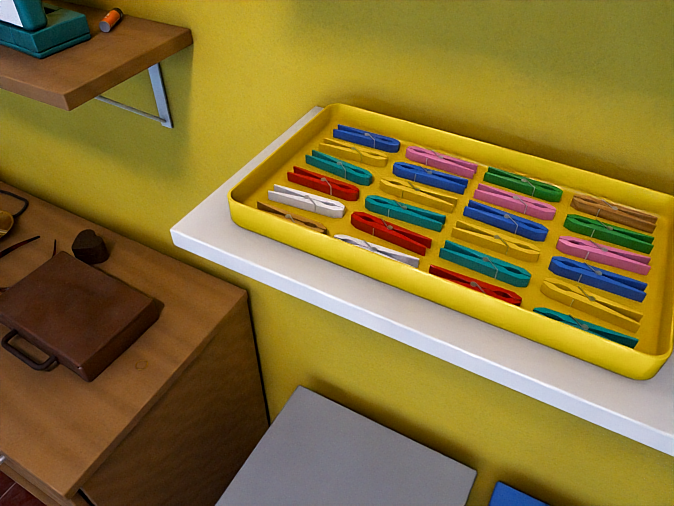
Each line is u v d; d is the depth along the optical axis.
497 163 0.526
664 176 0.485
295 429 0.960
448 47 0.511
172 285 0.961
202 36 0.654
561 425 0.779
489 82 0.513
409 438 0.950
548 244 0.451
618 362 0.351
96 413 0.773
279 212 0.466
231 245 0.454
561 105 0.492
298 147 0.542
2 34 0.603
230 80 0.677
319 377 1.049
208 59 0.673
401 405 0.963
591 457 0.790
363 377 0.967
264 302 0.974
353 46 0.561
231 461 1.168
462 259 0.427
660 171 0.484
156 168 0.879
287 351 1.046
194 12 0.636
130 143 0.871
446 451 0.987
